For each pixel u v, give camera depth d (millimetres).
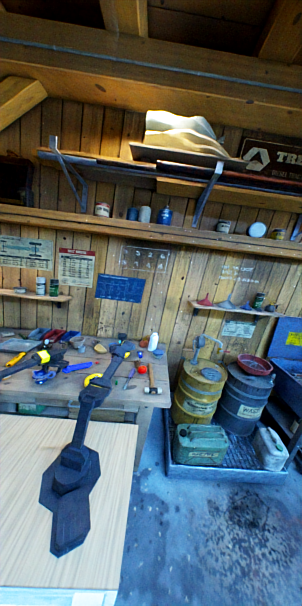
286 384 1354
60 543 477
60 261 1449
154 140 992
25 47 950
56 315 1579
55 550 485
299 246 1318
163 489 1074
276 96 1024
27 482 625
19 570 452
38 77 1037
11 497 583
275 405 1562
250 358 1513
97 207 1244
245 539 910
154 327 1626
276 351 1595
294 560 860
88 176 1215
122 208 1352
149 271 1485
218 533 919
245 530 942
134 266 1473
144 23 966
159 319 1605
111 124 1210
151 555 824
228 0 902
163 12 972
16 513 549
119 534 531
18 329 1586
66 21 1058
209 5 927
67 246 1420
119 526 547
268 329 1649
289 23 835
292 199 1150
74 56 963
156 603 708
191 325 1627
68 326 1610
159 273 1491
